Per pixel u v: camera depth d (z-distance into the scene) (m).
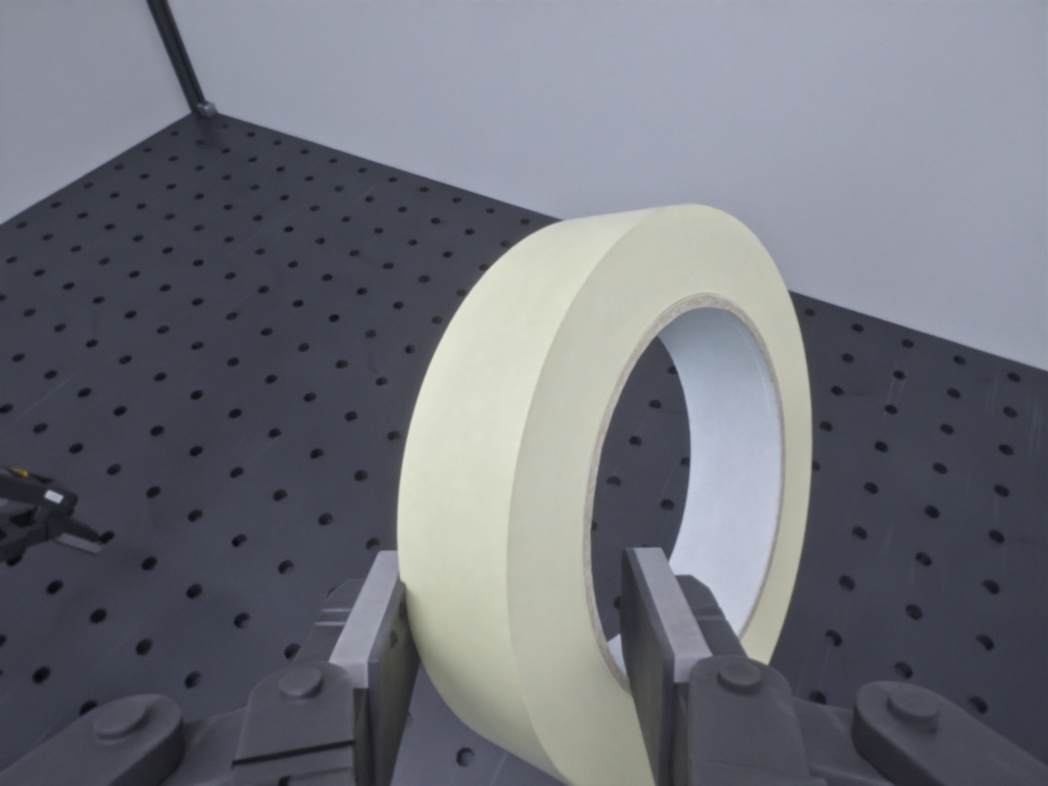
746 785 0.062
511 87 0.777
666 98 0.698
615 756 0.119
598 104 0.739
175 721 0.078
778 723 0.077
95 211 0.893
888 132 0.620
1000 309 0.681
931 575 0.558
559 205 0.860
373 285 0.795
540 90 0.761
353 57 0.857
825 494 0.608
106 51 0.916
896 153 0.629
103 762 0.072
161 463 0.635
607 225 0.120
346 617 0.109
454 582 0.103
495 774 0.467
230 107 1.036
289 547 0.578
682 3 0.629
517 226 0.866
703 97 0.679
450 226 0.867
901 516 0.594
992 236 0.638
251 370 0.710
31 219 0.883
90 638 0.529
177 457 0.639
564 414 0.103
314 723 0.077
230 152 0.984
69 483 0.621
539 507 0.100
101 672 0.512
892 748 0.074
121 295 0.786
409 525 0.110
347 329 0.748
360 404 0.679
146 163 0.967
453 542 0.103
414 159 0.926
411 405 0.678
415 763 0.471
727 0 0.609
